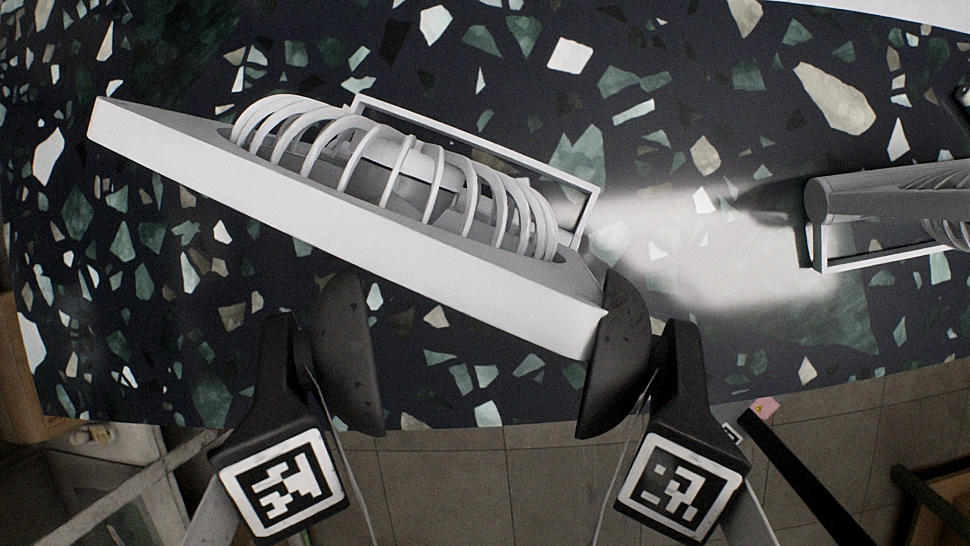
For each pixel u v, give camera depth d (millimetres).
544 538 1120
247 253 293
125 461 678
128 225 304
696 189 255
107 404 333
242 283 297
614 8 245
